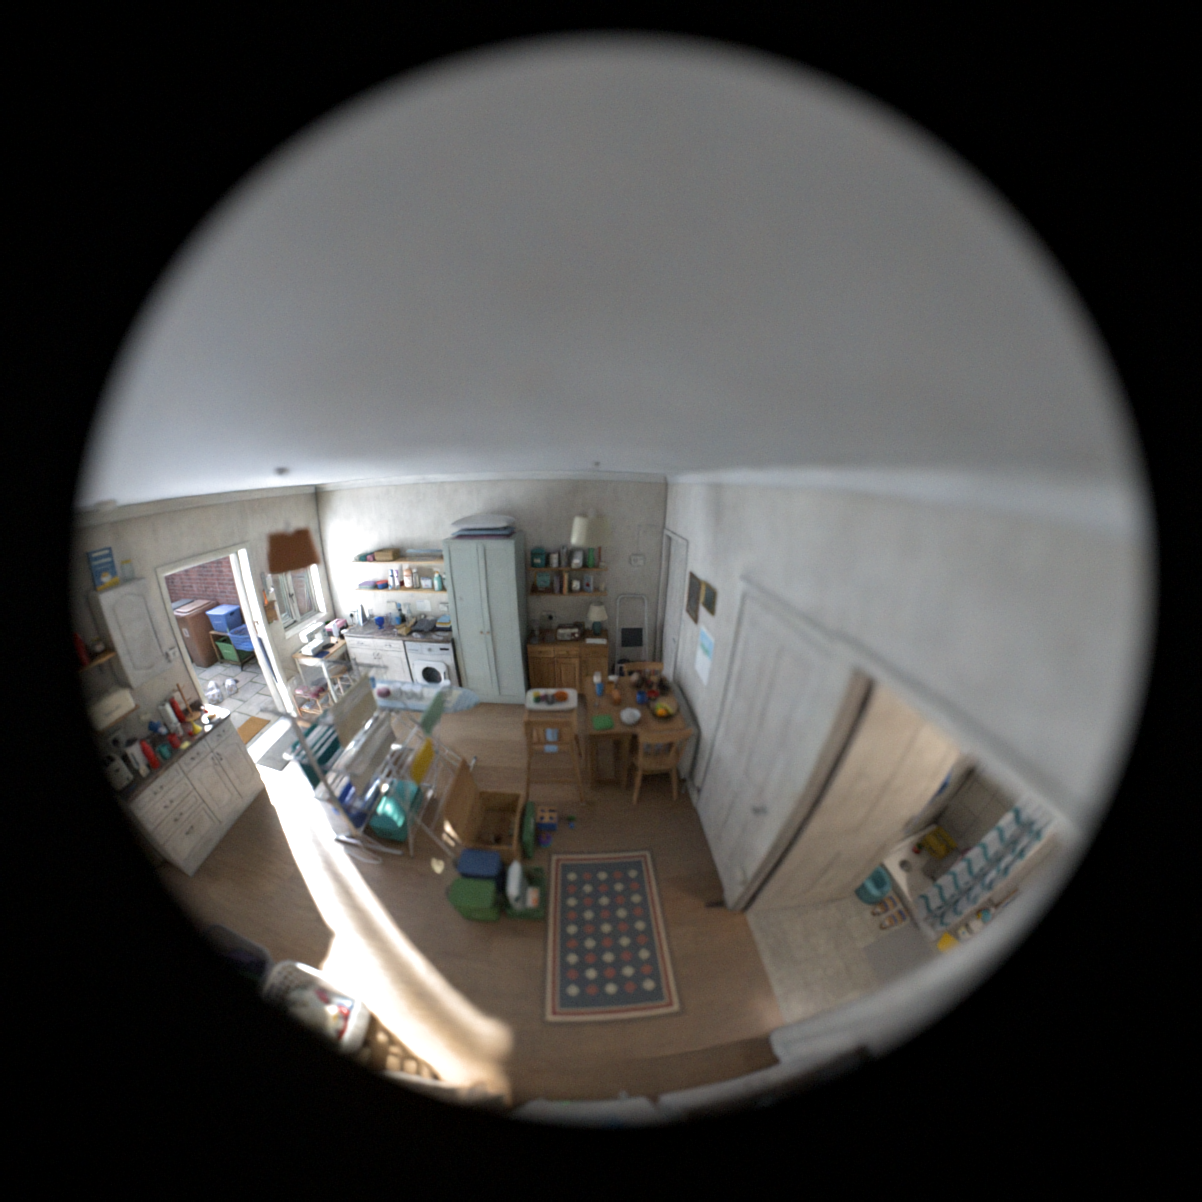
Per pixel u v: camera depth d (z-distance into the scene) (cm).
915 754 101.7
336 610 371.9
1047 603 35.2
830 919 131.0
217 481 101.4
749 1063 59.3
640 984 109.7
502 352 30.5
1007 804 113.4
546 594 371.5
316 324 16.9
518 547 339.2
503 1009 89.6
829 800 111.2
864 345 20.7
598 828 222.6
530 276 17.1
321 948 88.7
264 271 9.0
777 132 5.3
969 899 79.5
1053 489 31.7
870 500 90.0
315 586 341.9
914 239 8.0
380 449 98.6
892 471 76.2
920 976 33.3
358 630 333.9
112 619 75.3
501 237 12.7
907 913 114.3
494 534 324.7
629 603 404.9
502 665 354.4
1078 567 28.4
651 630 418.2
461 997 91.1
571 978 112.1
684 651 301.4
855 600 98.4
